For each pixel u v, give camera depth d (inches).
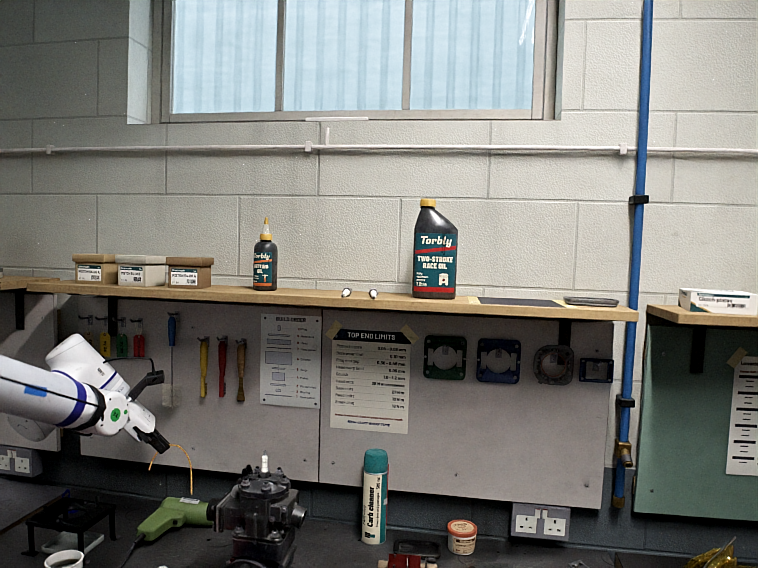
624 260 54.04
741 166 51.63
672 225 53.07
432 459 57.23
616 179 53.64
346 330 57.74
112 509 54.11
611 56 52.89
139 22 62.82
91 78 62.15
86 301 62.67
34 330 64.12
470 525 55.73
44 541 53.51
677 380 52.68
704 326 51.75
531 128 54.63
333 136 57.98
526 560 53.65
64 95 62.88
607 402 53.92
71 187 63.52
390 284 58.08
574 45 53.39
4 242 65.58
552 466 55.24
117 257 55.58
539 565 52.79
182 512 57.19
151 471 64.35
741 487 52.33
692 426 52.73
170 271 54.60
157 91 65.99
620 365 54.79
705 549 54.60
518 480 55.91
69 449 66.05
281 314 58.77
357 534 57.89
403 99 61.41
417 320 56.48
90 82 62.21
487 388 55.78
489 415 55.94
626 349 53.15
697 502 53.12
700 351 51.96
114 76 61.66
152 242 62.26
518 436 55.60
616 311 46.02
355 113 62.33
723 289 52.68
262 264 54.26
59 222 64.10
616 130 53.31
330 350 58.23
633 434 55.04
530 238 55.40
